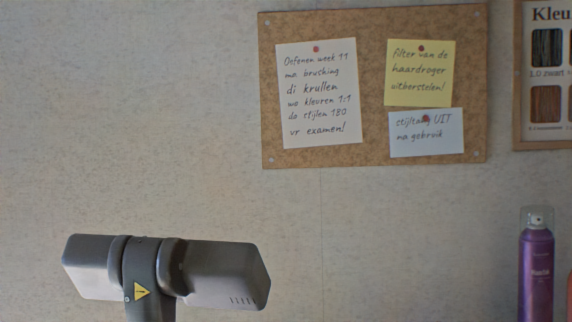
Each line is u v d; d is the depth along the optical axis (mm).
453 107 2084
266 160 2132
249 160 2147
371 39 2071
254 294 1447
